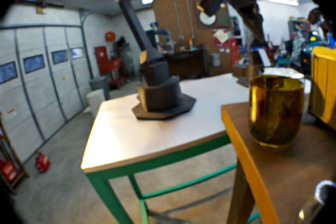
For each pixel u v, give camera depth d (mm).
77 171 1548
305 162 138
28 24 1813
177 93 505
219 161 1417
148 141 371
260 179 146
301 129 198
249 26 281
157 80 492
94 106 2607
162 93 481
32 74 2101
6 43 1432
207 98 561
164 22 3743
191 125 407
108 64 4599
